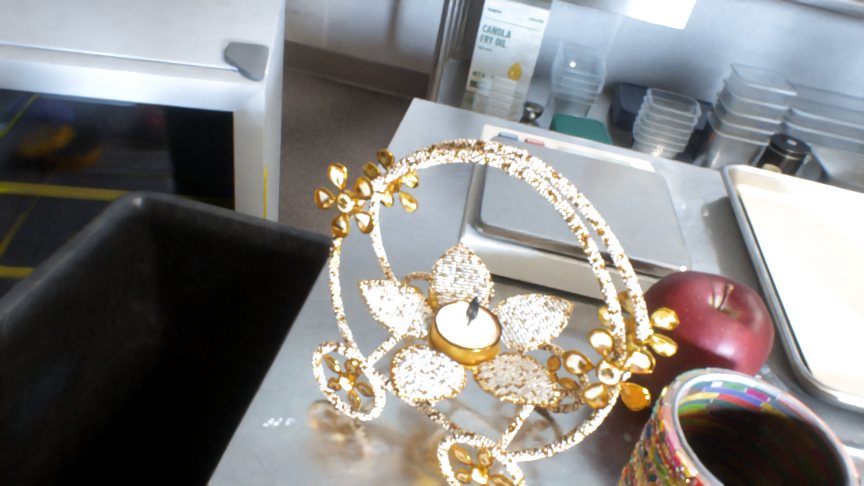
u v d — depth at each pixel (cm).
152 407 90.3
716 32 247.9
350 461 33.9
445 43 197.0
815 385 41.4
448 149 29.7
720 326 34.6
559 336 44.5
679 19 177.6
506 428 34.2
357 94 283.6
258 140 85.9
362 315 42.9
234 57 84.5
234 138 85.4
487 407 38.4
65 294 64.8
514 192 50.3
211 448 99.7
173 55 84.2
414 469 34.2
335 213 208.5
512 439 36.8
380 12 270.1
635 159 64.6
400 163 32.3
